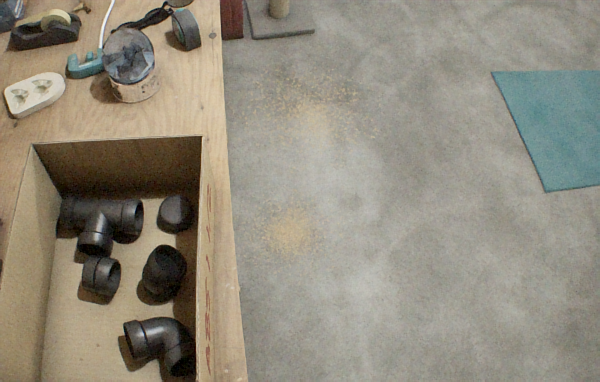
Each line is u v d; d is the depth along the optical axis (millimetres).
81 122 880
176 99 916
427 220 1669
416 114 1907
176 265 705
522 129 1897
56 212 757
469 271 1577
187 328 670
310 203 1682
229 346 688
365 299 1516
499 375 1397
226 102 1891
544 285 1558
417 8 2252
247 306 1486
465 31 2190
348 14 2195
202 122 891
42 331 664
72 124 877
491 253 1614
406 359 1421
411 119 1893
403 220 1665
